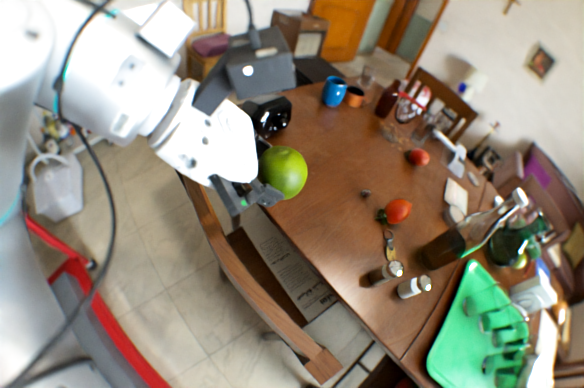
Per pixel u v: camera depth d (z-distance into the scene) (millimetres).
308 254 444
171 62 137
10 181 61
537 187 645
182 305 948
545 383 230
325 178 565
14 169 62
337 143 652
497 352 346
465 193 641
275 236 775
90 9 74
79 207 1030
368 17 2476
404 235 514
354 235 488
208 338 888
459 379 309
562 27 652
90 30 79
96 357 473
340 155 625
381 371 559
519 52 1199
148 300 913
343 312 1085
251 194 239
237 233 758
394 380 541
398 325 384
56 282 559
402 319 392
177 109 165
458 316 404
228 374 807
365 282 429
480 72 1526
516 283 488
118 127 129
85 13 72
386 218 503
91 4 72
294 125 660
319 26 1831
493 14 1197
